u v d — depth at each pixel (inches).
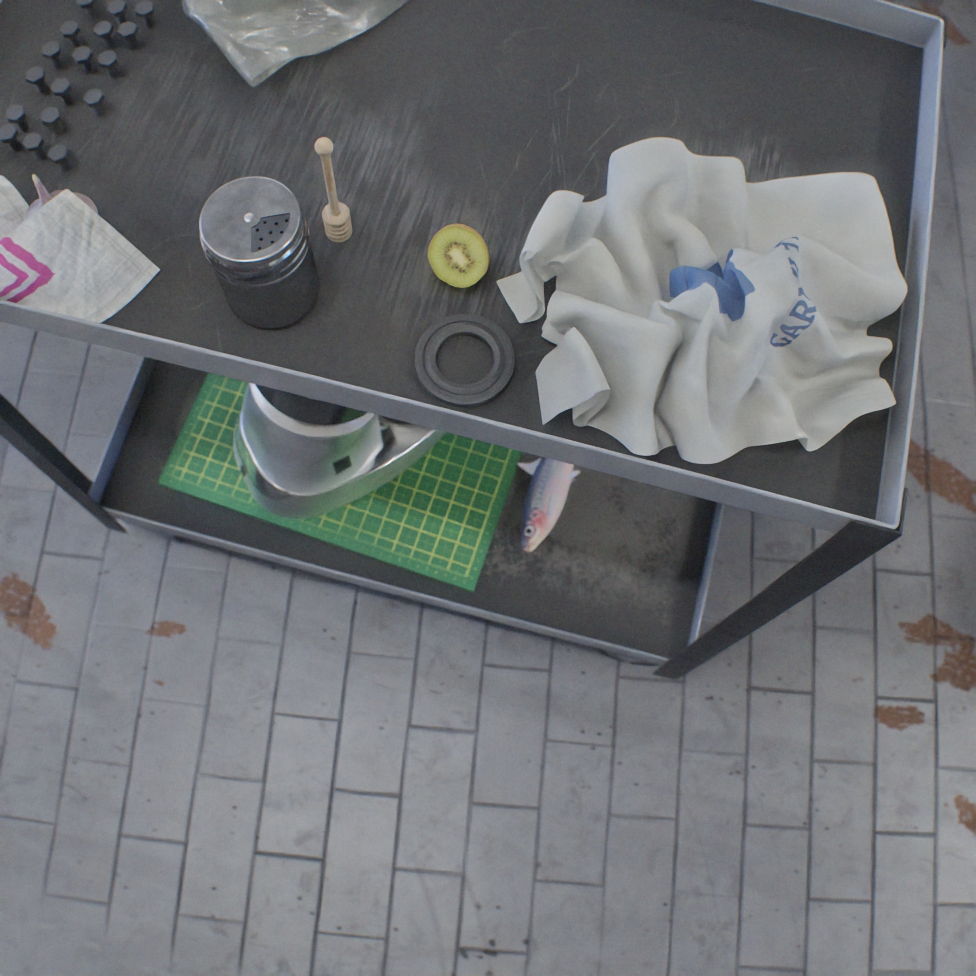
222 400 53.73
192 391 54.00
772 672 58.09
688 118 30.97
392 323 28.45
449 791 55.61
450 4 32.17
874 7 31.49
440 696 57.21
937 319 65.62
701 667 58.09
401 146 30.32
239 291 26.15
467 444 53.32
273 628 58.13
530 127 30.67
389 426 51.33
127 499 52.05
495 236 29.41
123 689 56.78
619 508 52.61
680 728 57.00
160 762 55.60
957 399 63.84
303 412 42.49
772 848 55.02
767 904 54.08
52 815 54.48
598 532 52.19
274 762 55.81
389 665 57.66
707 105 31.16
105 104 30.64
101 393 62.33
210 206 25.17
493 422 26.13
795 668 58.20
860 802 55.88
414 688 57.31
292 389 27.49
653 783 56.01
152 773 55.40
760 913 53.92
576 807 55.51
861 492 27.29
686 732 56.93
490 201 29.79
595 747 56.55
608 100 31.09
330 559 51.37
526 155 30.34
